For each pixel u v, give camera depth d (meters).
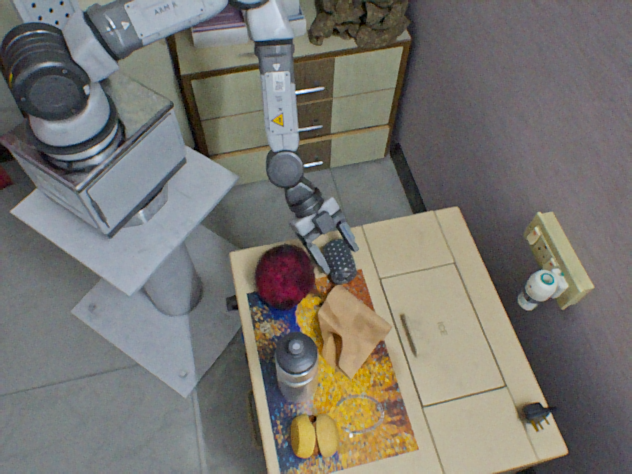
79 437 1.462
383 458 0.915
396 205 1.861
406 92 1.707
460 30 1.266
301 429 0.869
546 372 1.183
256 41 0.896
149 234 1.146
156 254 1.121
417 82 1.598
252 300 1.064
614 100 0.819
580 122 0.907
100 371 1.556
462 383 0.986
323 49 1.489
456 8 1.264
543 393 1.215
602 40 0.819
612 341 0.937
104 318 1.626
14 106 1.762
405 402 0.967
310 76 1.541
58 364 1.565
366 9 1.473
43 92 0.822
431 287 1.085
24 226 1.807
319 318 1.012
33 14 0.898
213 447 1.451
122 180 1.005
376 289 1.081
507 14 1.059
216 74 1.454
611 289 0.912
